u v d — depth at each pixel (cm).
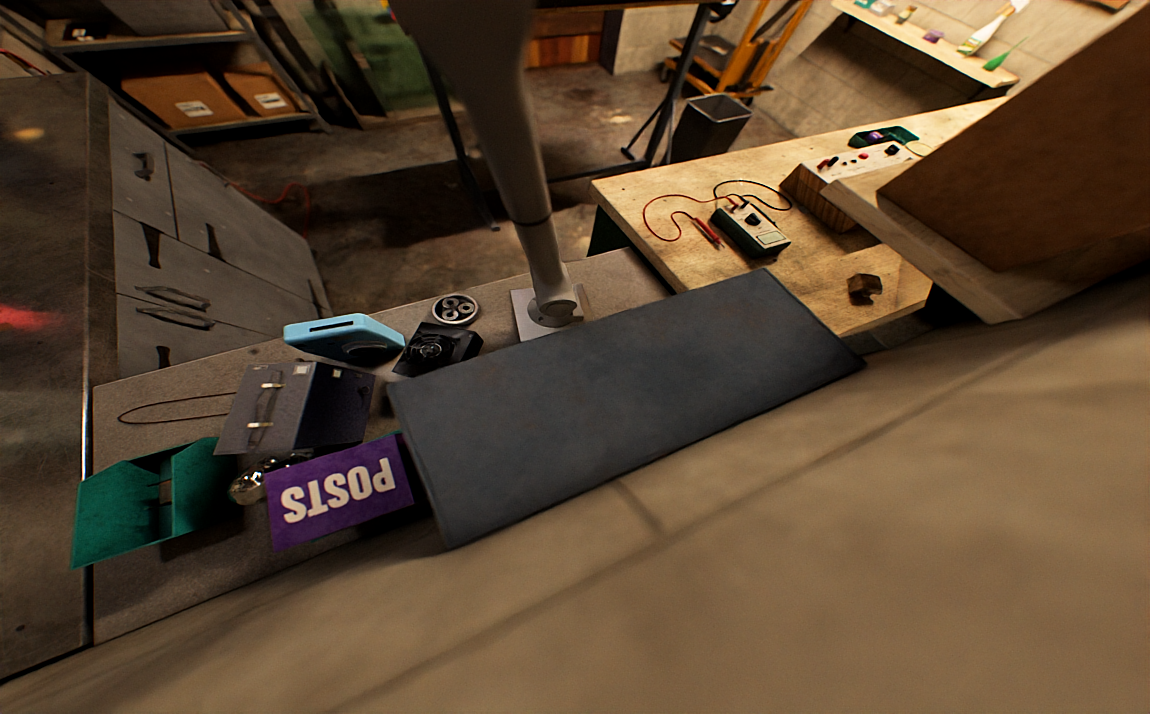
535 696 7.5
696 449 23.3
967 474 9.6
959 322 34.2
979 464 9.9
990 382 15.7
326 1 159.1
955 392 16.1
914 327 35.4
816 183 64.4
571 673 7.8
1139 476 7.4
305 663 13.3
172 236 77.8
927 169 27.2
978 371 17.8
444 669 9.7
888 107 185.9
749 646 6.8
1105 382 11.8
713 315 30.3
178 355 63.3
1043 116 21.2
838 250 63.8
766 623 7.2
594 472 23.3
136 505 37.6
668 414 25.6
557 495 22.4
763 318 30.6
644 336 28.7
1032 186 23.2
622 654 7.8
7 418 42.8
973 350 22.1
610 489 21.5
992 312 26.6
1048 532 6.8
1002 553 6.7
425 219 172.6
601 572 11.8
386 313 54.1
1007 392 14.0
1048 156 21.9
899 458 11.9
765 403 26.7
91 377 46.5
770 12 211.5
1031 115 21.6
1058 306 25.4
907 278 61.7
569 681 7.6
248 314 87.5
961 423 12.8
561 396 25.6
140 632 32.7
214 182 106.1
